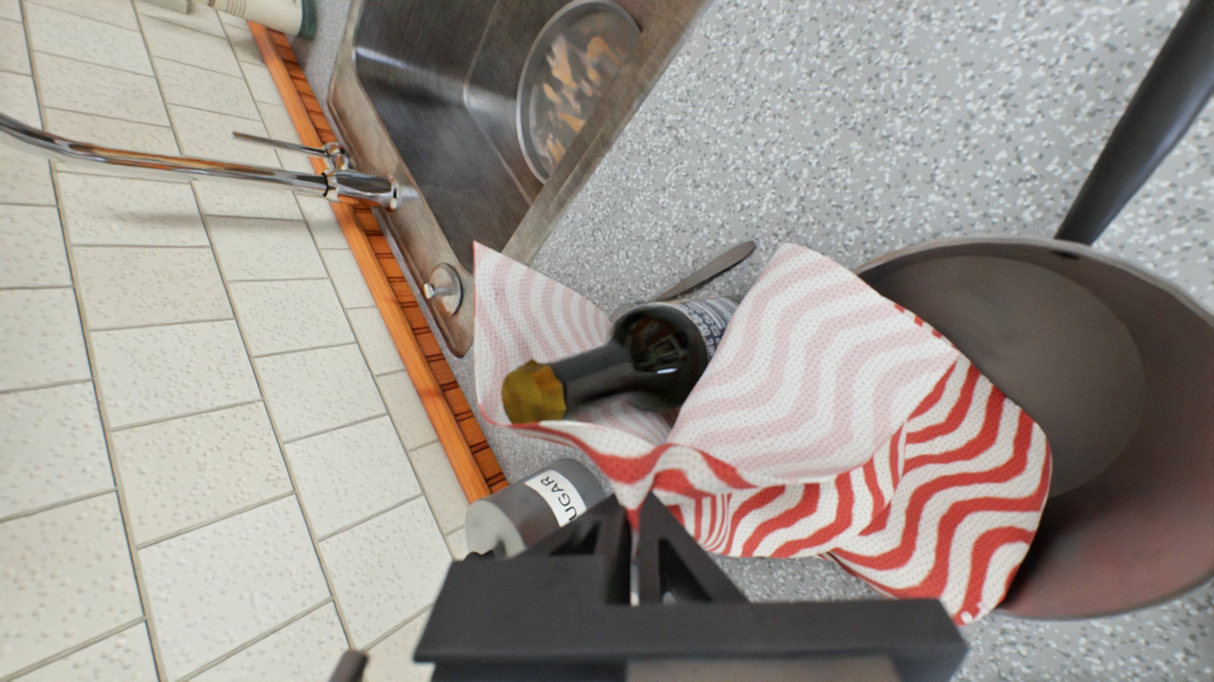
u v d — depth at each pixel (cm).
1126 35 17.7
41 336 33.3
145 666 27.2
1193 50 11.2
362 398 46.1
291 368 43.5
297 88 69.0
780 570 30.7
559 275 40.5
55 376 32.5
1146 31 17.4
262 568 33.4
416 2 59.2
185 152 50.2
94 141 44.5
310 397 43.0
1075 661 21.4
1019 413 20.7
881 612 6.5
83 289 36.7
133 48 54.2
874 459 19.4
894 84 22.9
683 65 30.1
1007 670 23.2
